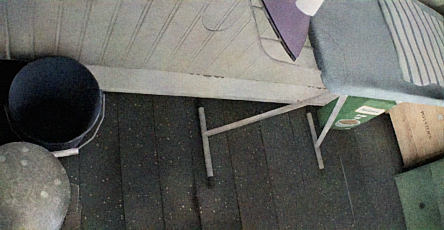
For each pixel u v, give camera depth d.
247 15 1.033
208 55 1.225
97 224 1.095
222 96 1.545
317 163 1.676
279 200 1.483
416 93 0.708
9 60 1.008
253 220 1.384
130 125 1.300
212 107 1.514
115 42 1.051
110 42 1.046
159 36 1.065
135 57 1.156
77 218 1.031
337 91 0.585
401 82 0.690
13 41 0.929
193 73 1.335
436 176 1.647
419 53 0.803
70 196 0.772
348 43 0.641
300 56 1.334
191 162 1.360
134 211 1.176
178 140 1.372
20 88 0.961
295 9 0.538
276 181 1.516
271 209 1.446
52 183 0.742
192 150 1.384
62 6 0.844
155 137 1.331
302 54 1.320
